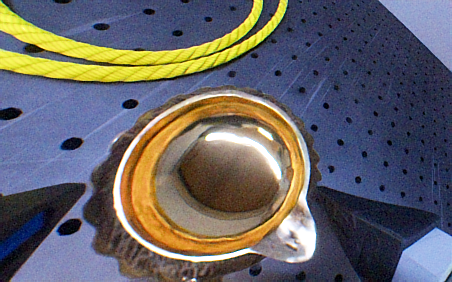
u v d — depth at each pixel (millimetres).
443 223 167
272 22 113
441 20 367
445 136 272
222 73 72
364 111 170
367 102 179
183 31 55
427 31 385
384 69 233
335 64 166
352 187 117
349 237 51
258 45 102
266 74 101
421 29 382
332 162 116
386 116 192
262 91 94
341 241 51
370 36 244
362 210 56
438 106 305
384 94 208
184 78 51
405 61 293
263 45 105
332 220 57
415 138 212
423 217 59
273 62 109
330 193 66
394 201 140
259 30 106
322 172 105
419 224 52
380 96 202
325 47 164
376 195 130
